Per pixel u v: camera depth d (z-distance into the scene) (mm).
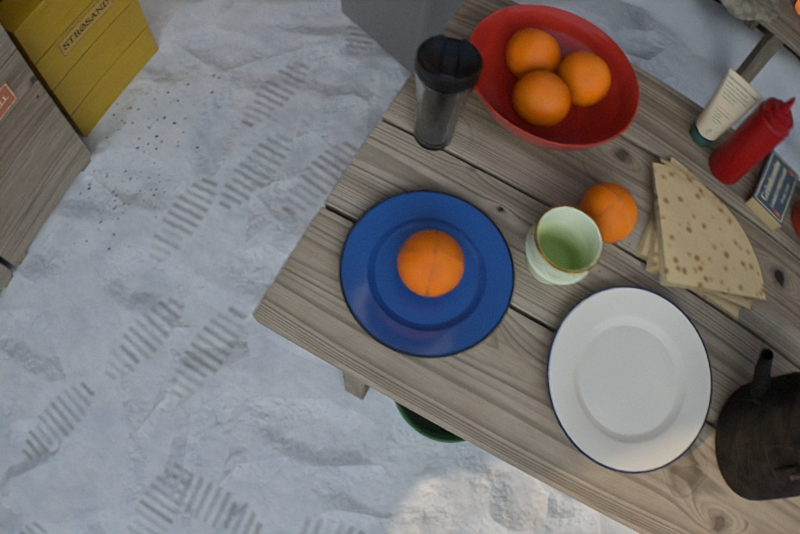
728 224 698
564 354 659
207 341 1409
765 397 568
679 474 642
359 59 1616
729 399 651
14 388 1364
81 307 1421
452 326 669
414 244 628
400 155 733
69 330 1405
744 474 586
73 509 1297
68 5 1165
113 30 1383
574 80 678
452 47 600
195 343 1407
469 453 1357
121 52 1472
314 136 1549
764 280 706
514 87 694
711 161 737
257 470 1337
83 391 1371
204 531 1299
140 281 1441
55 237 1466
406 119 746
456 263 627
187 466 1335
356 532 1309
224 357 1400
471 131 744
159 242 1468
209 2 1670
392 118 746
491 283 681
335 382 1391
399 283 687
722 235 694
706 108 697
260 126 1554
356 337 675
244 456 1344
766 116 590
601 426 649
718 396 666
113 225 1477
